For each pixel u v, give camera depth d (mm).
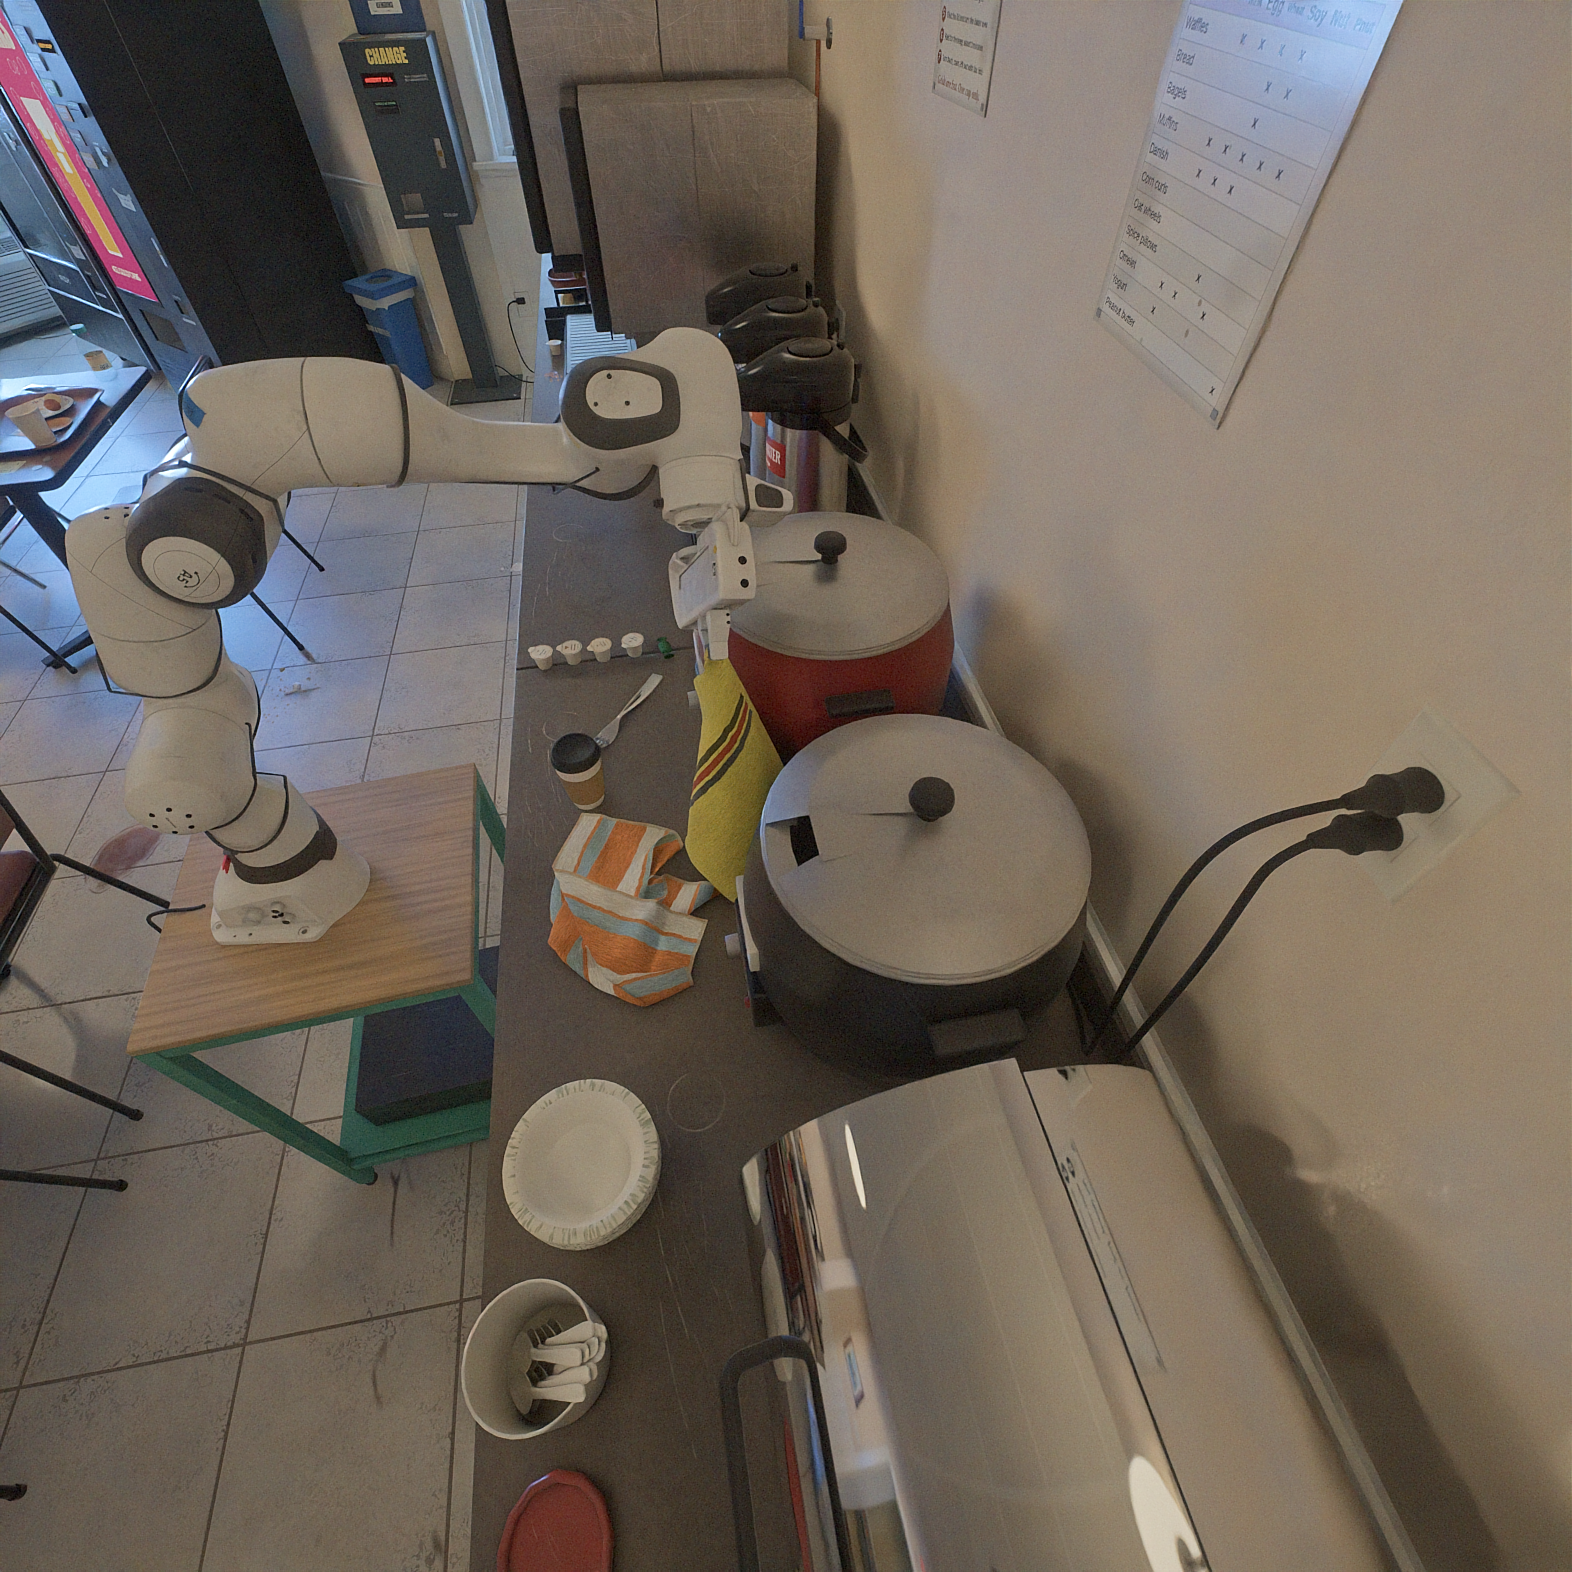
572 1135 773
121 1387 1368
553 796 1101
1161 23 571
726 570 691
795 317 1217
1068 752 888
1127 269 652
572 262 1671
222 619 2811
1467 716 424
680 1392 666
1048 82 728
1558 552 368
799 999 695
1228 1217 685
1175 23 558
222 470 665
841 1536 397
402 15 3015
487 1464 634
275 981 1074
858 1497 396
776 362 1113
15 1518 1250
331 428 658
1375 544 465
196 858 1209
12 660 2667
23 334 4654
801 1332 458
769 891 687
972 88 871
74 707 2513
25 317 4507
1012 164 816
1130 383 677
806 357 1112
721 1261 731
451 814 1267
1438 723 438
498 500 3343
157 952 1102
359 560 3052
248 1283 1476
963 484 1074
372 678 2602
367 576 2981
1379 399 448
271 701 2529
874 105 1196
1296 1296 629
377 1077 1489
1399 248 422
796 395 1120
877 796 705
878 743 753
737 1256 733
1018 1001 654
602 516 1581
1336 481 486
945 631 949
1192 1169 500
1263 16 480
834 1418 421
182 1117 1676
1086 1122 474
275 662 2656
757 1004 783
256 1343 1415
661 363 732
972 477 1041
